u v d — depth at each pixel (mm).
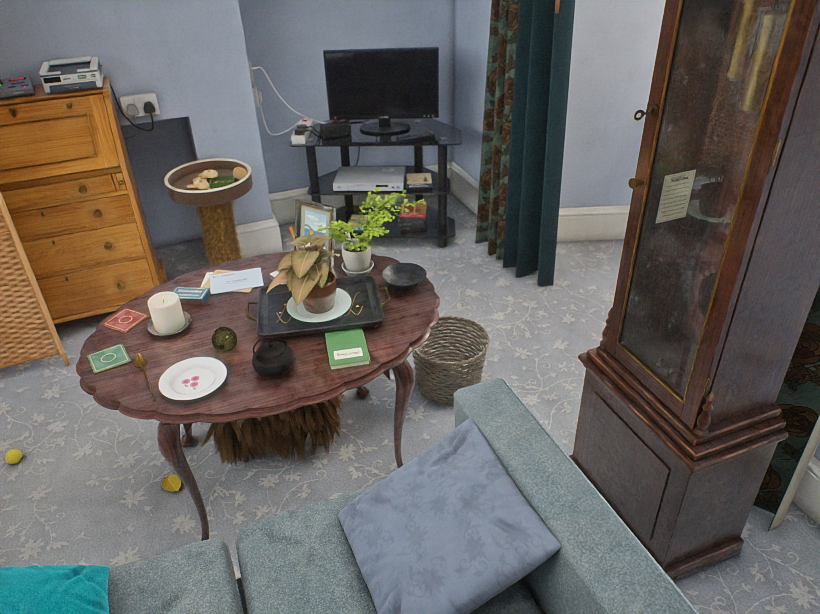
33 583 1258
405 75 3200
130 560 1999
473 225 3768
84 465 2323
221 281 2110
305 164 3730
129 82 2893
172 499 2188
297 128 3242
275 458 2328
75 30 2719
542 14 2611
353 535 1452
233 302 2020
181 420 1614
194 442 2403
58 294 2824
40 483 2260
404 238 3659
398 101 3270
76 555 2019
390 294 2035
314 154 3303
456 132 3313
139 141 3337
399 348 1808
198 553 1483
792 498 1979
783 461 1968
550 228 3025
